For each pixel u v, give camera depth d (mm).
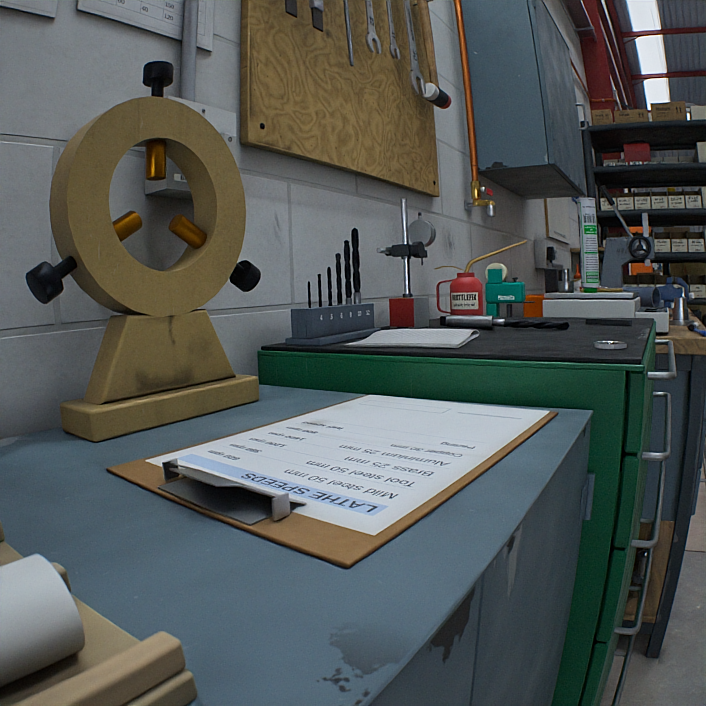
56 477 351
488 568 235
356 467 366
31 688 121
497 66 1426
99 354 497
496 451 382
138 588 210
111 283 472
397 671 157
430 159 1227
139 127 484
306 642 175
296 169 847
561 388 525
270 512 290
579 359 516
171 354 533
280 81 778
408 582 216
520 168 1458
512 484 322
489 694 269
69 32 494
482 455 376
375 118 1016
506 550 258
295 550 251
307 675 156
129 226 495
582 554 522
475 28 1443
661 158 3429
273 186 803
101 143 451
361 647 171
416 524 276
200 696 143
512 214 1853
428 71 1227
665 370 1155
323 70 869
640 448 529
